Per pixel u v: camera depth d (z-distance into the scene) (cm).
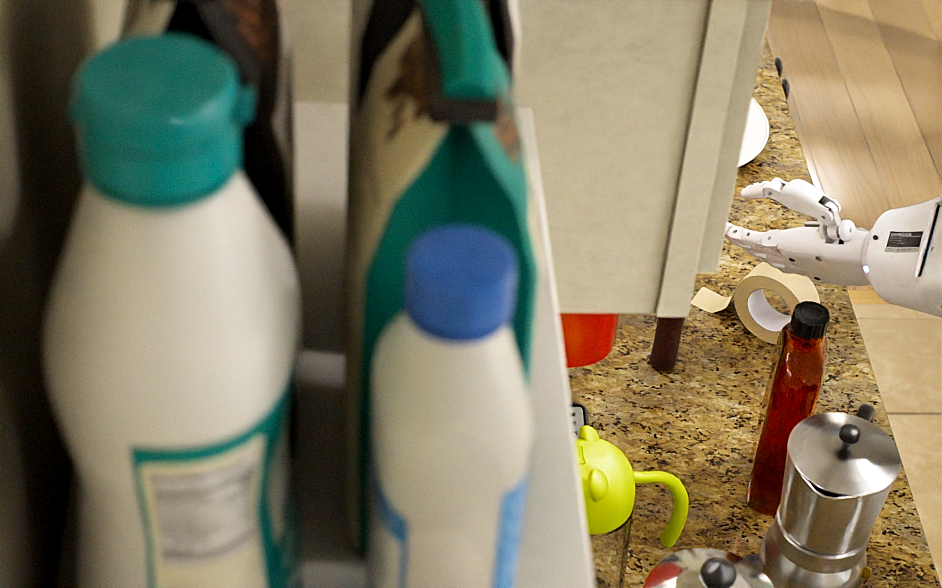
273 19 58.8
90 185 46.9
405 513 51.6
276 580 55.9
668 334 169.6
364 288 56.1
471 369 49.5
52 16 63.1
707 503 160.2
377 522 54.1
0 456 54.1
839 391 172.4
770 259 157.8
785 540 146.6
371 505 55.3
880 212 343.4
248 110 46.3
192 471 49.6
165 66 46.3
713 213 101.3
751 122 203.6
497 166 53.5
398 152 54.4
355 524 63.8
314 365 72.5
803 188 147.0
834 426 143.6
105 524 52.7
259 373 49.0
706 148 94.8
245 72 54.5
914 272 140.7
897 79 379.1
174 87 45.6
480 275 48.4
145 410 47.9
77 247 48.0
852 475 139.8
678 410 169.1
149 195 45.9
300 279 76.5
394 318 57.0
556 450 69.7
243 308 48.4
